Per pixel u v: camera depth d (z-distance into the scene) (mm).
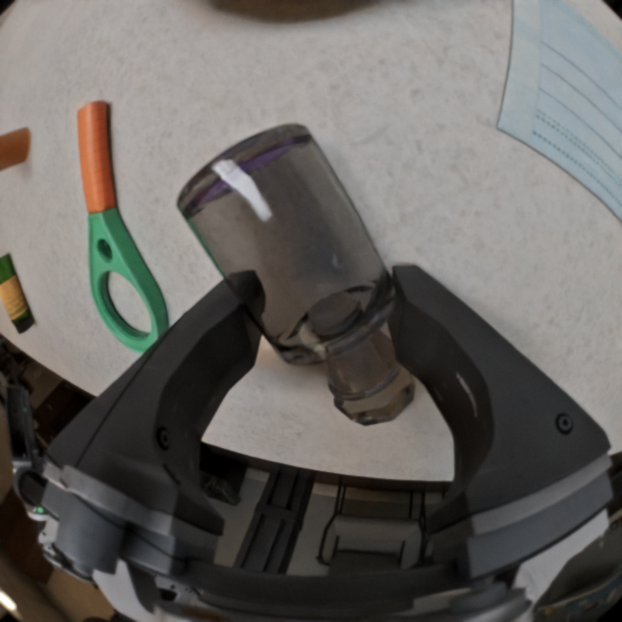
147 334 157
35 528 828
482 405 51
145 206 116
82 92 84
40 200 133
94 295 144
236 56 72
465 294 101
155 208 115
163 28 64
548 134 57
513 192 76
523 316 97
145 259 132
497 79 55
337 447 174
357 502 1720
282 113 83
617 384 93
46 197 129
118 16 56
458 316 69
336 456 181
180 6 57
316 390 149
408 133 77
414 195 88
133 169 106
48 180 121
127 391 57
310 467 199
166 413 57
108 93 85
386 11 52
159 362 65
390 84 69
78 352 222
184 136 94
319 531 1540
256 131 88
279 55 70
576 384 104
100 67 76
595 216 65
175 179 105
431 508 1566
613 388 95
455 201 85
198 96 84
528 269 87
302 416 164
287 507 340
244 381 160
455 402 65
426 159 80
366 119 78
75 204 126
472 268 95
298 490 357
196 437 70
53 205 131
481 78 58
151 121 92
